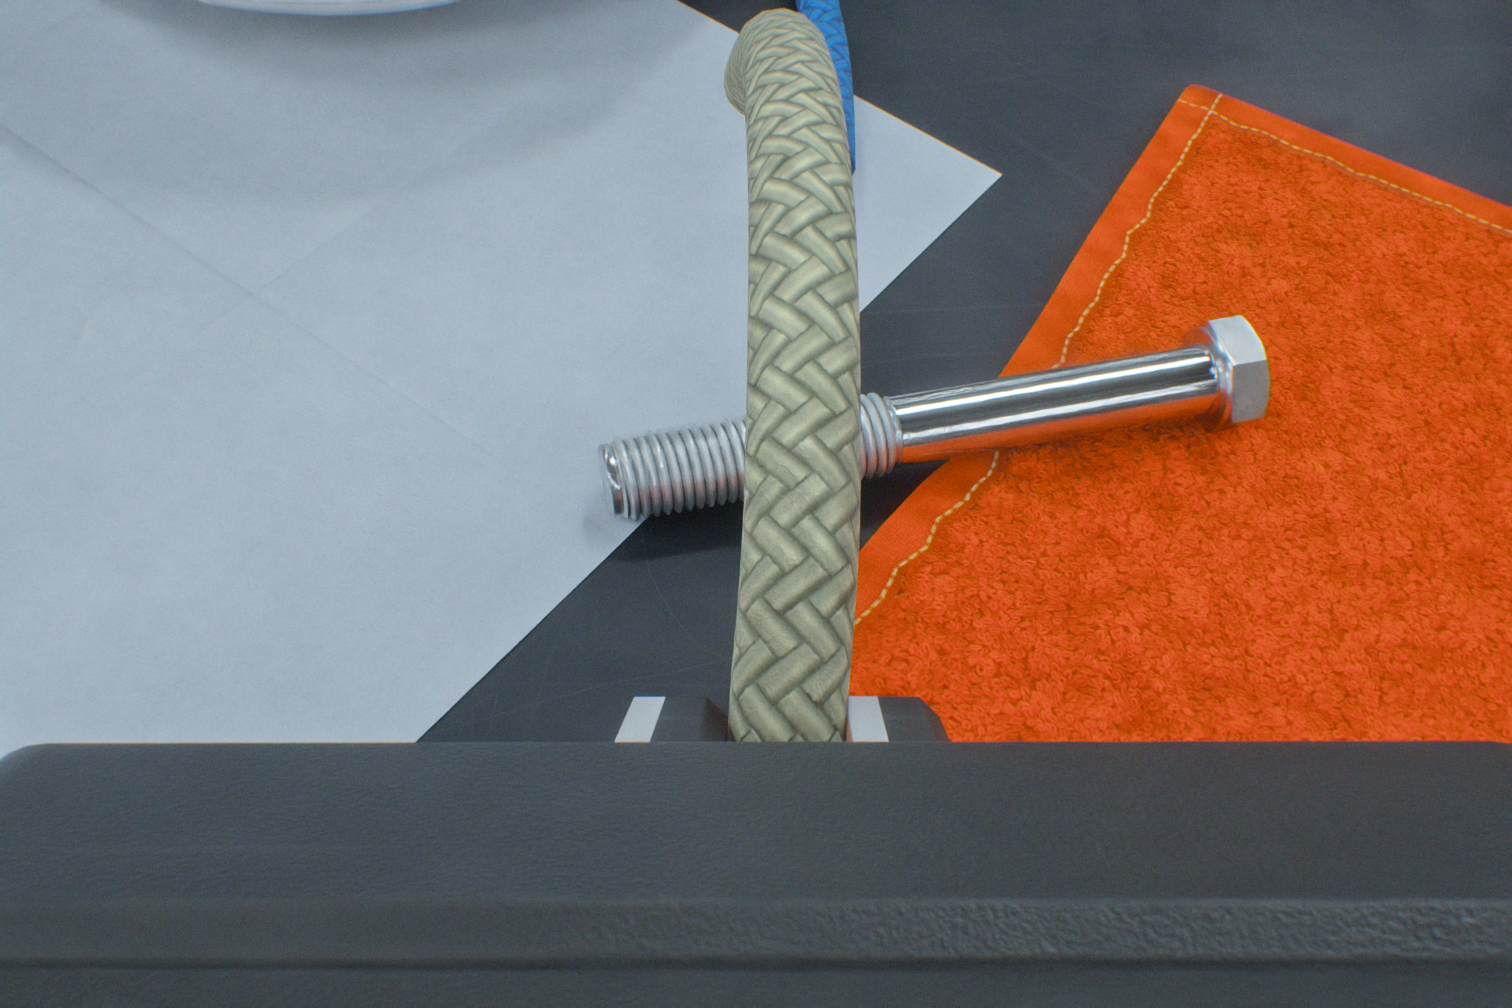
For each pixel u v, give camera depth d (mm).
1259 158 428
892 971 78
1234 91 451
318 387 361
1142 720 323
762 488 157
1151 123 440
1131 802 91
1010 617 335
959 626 333
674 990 77
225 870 84
